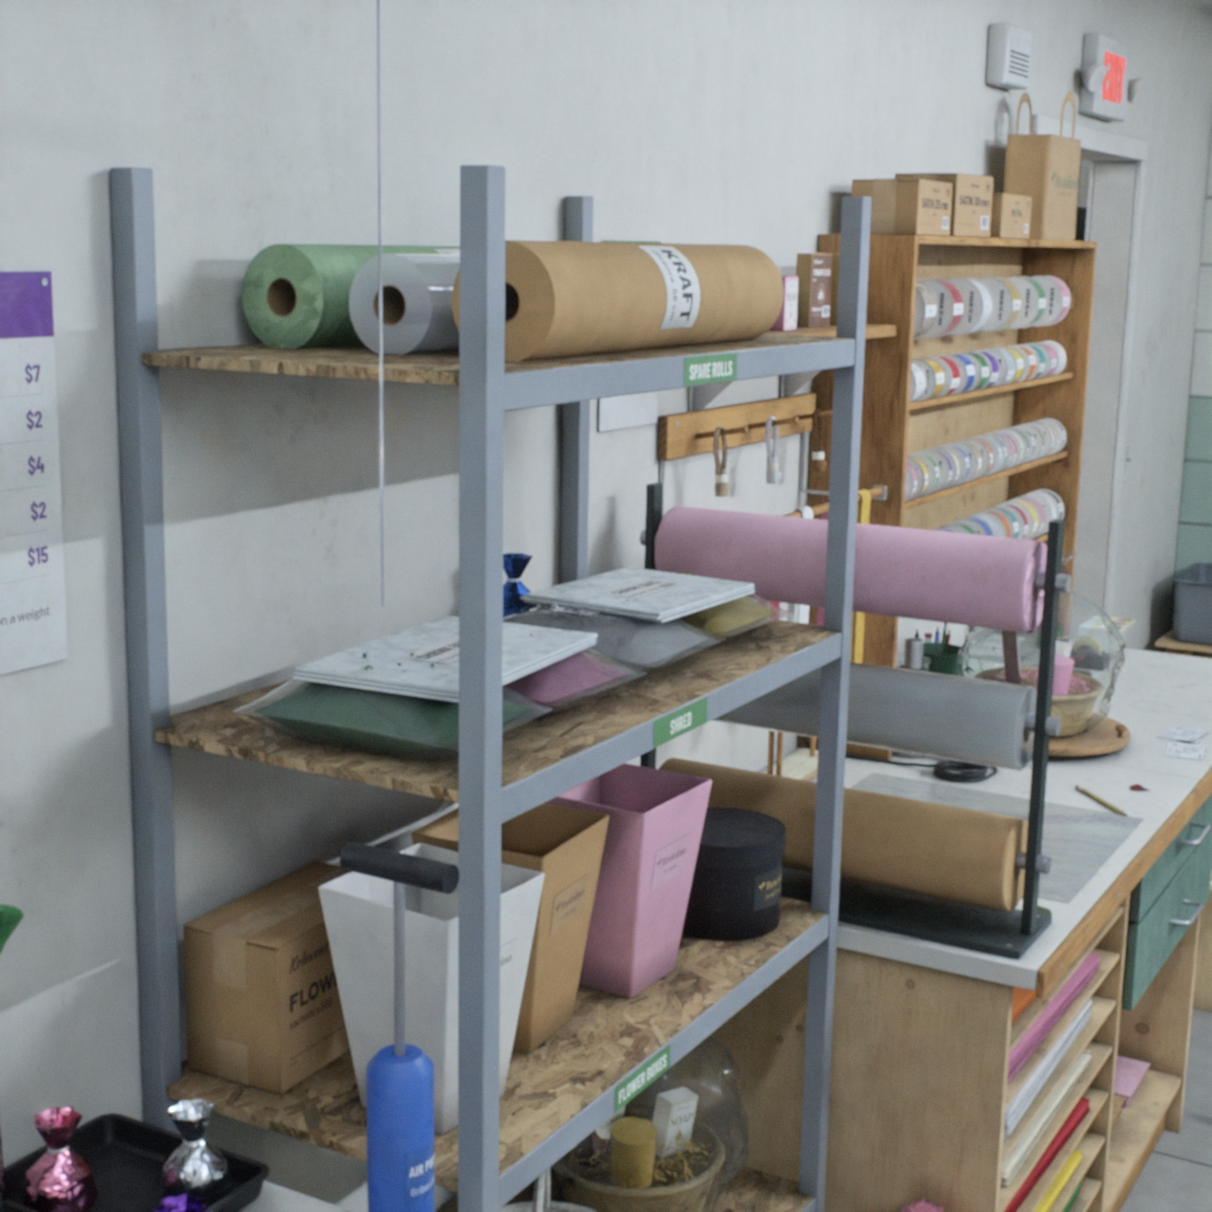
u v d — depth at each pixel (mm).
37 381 1705
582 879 2052
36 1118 1718
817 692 2565
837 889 2485
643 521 2819
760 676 2174
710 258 2056
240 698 1991
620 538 2759
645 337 1931
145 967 1914
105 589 1821
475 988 1693
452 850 1990
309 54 1999
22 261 1679
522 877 1903
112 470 1810
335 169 2062
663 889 2185
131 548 1823
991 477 3843
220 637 1982
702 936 2371
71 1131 1712
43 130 1683
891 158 3556
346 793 2218
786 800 2629
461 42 2248
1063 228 4113
